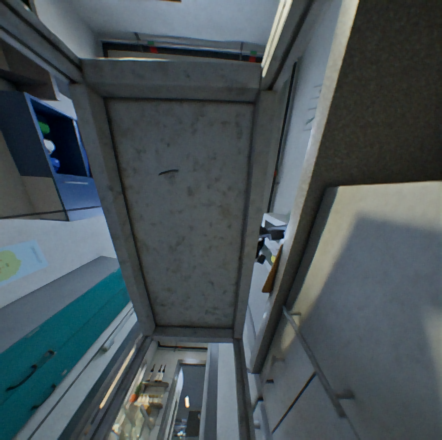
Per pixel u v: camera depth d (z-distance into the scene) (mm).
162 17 1052
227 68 188
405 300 126
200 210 305
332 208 225
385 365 137
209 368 1003
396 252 136
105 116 233
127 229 305
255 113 229
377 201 157
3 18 117
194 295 402
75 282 1036
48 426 655
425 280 114
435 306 108
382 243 149
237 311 377
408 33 171
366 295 162
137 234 327
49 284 989
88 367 899
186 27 1112
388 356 135
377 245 154
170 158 266
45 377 722
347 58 181
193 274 373
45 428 649
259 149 228
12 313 746
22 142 748
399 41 174
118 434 1339
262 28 1082
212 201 298
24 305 802
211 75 191
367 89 194
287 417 300
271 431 371
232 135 252
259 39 1166
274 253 1159
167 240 333
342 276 197
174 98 227
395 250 137
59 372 791
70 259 1156
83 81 191
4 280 777
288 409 301
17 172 810
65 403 735
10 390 590
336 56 193
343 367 182
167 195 293
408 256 127
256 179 246
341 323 192
